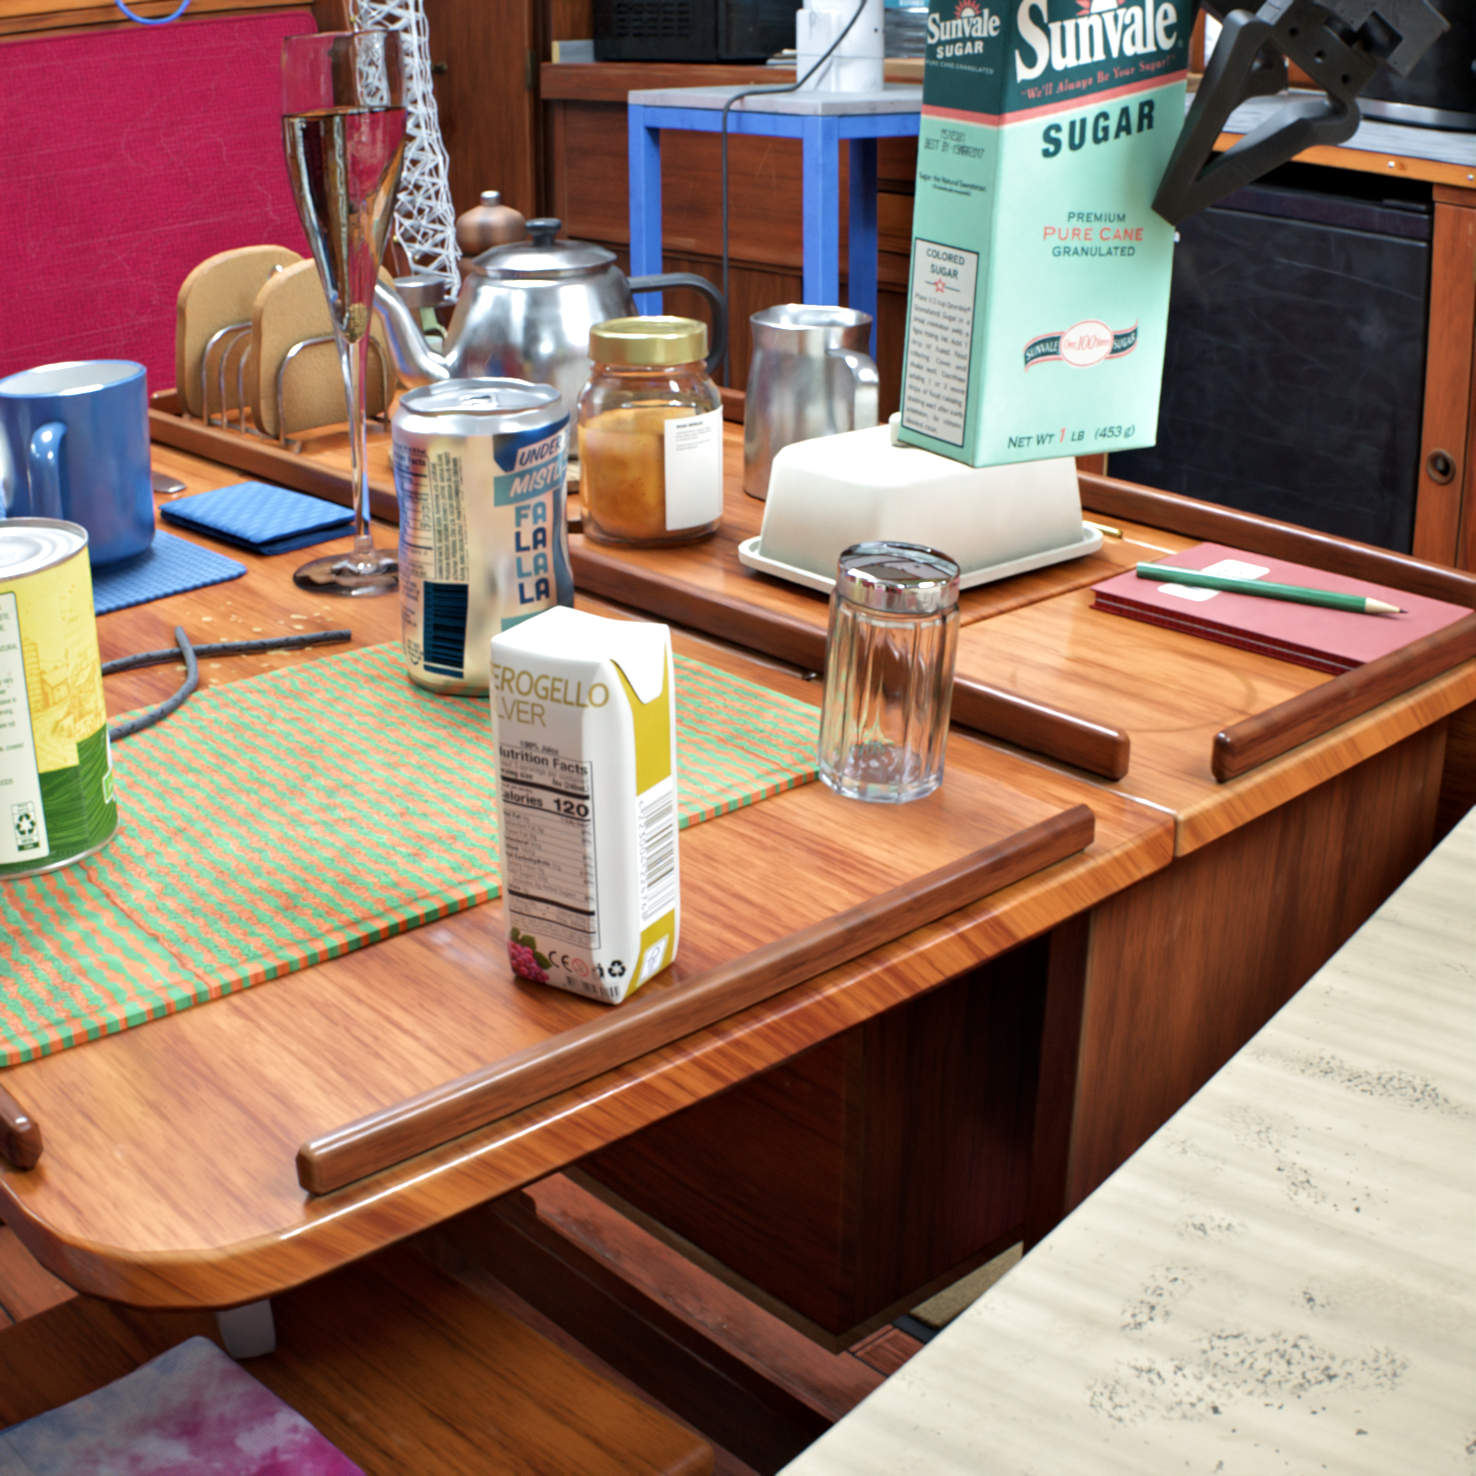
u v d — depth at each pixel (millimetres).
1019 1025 953
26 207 2008
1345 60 579
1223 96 590
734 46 2750
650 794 537
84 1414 794
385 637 850
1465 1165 436
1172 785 690
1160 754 717
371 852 638
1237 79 584
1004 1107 965
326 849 640
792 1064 896
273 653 831
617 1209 1046
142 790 686
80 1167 470
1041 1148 770
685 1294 1586
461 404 756
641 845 537
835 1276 912
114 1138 483
